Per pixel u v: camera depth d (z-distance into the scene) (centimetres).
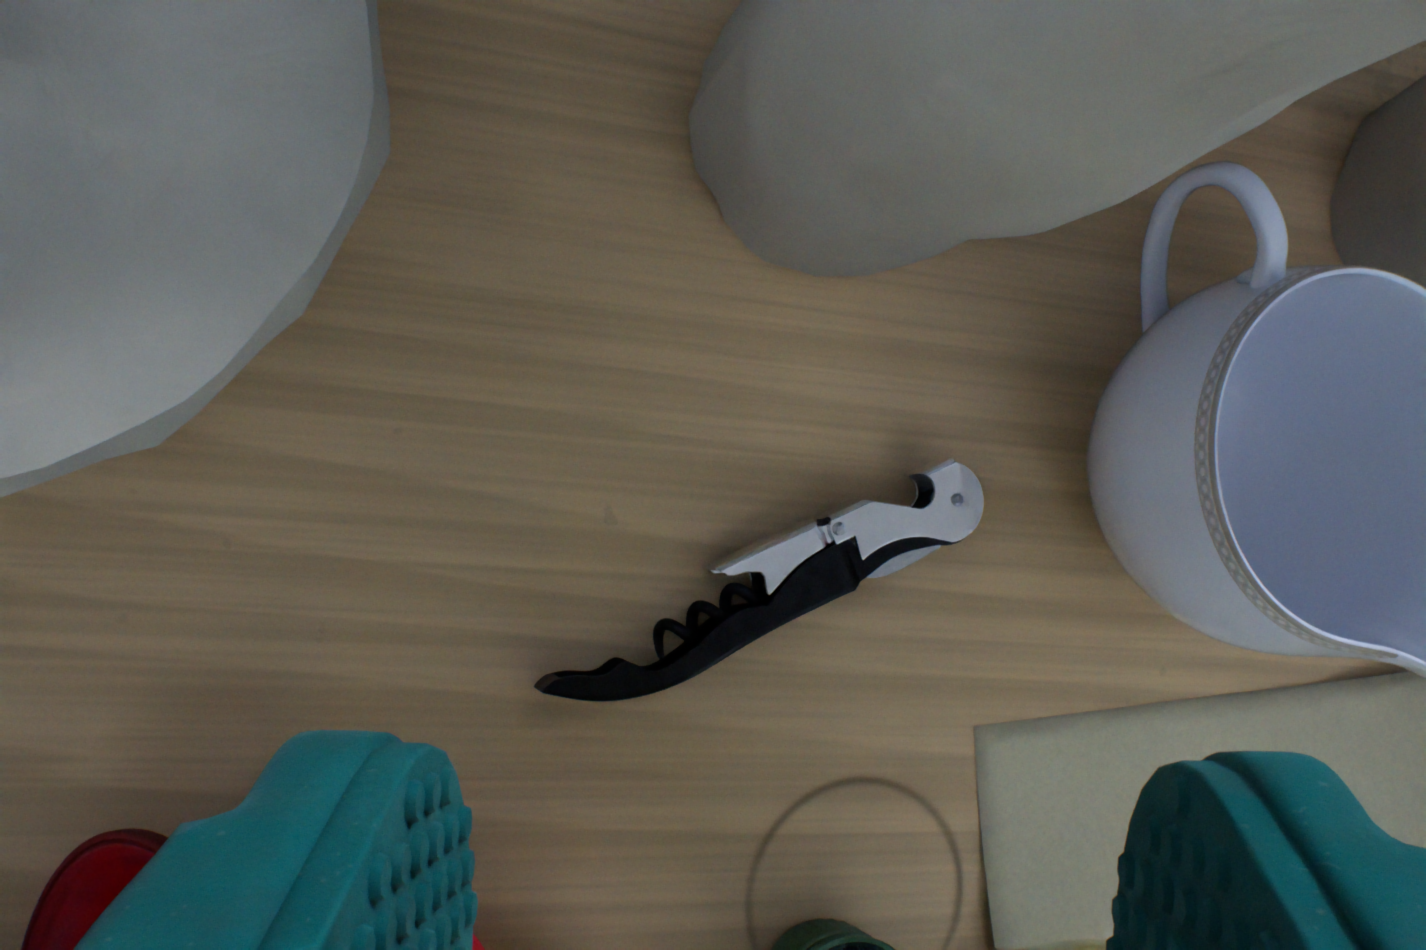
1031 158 20.2
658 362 30.4
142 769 26.4
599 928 29.5
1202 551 28.2
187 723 26.7
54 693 25.9
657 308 30.5
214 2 21.1
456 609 28.6
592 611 29.7
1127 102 18.3
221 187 20.8
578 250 29.9
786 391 31.5
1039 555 33.8
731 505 30.9
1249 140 36.6
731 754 30.7
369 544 28.1
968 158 20.8
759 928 30.8
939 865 32.4
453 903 10.1
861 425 32.2
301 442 27.7
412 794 8.6
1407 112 35.6
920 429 32.7
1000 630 33.3
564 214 29.8
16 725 25.7
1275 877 7.7
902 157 21.9
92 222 20.8
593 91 30.2
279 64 21.0
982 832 32.8
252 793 8.3
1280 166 37.0
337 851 7.7
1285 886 7.6
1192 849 8.7
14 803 25.6
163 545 26.7
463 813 10.2
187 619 26.8
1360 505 34.1
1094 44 17.4
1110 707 34.3
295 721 27.4
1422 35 16.2
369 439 28.2
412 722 28.2
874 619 32.1
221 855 7.6
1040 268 34.1
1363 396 33.8
